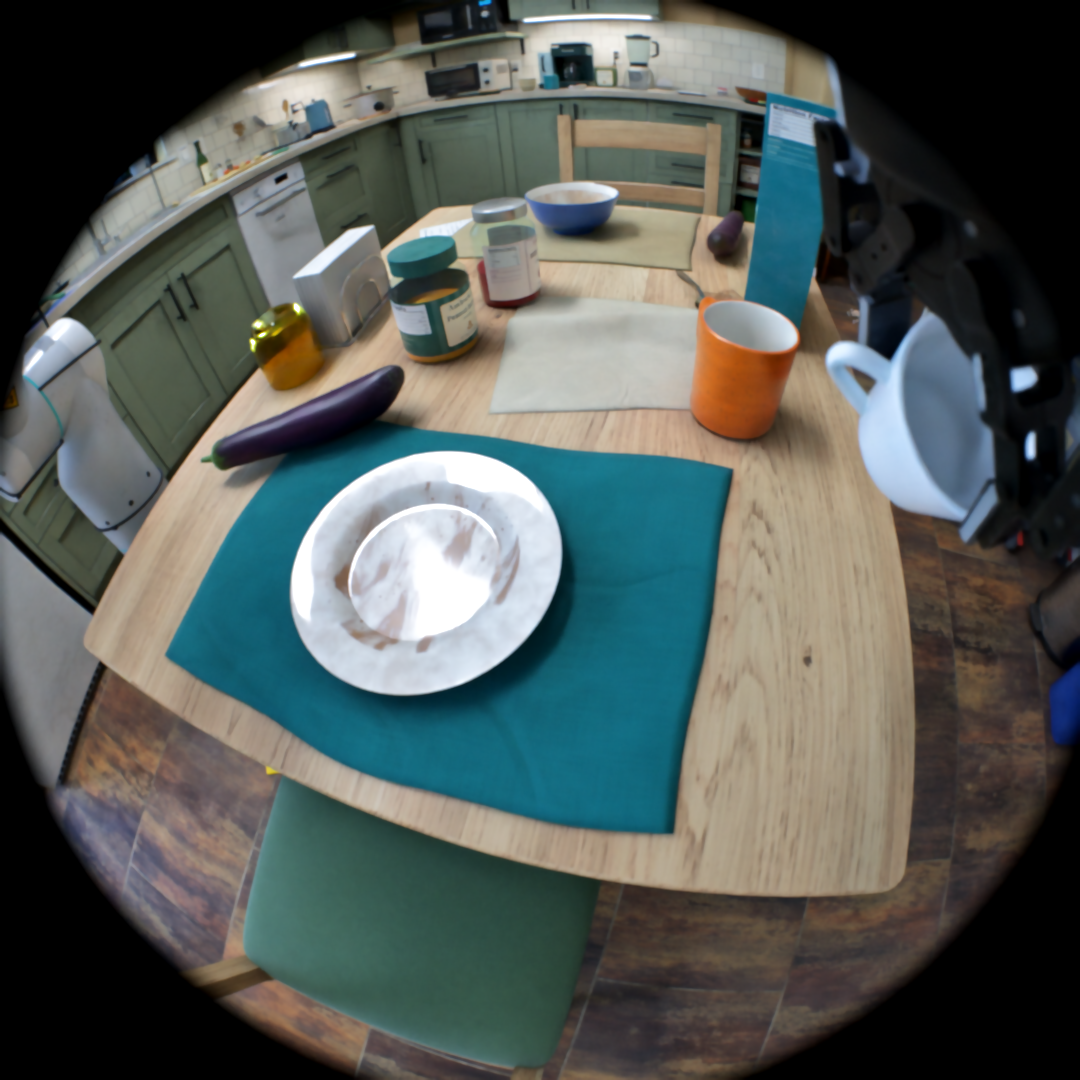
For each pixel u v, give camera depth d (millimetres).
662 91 1733
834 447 400
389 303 600
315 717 291
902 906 665
